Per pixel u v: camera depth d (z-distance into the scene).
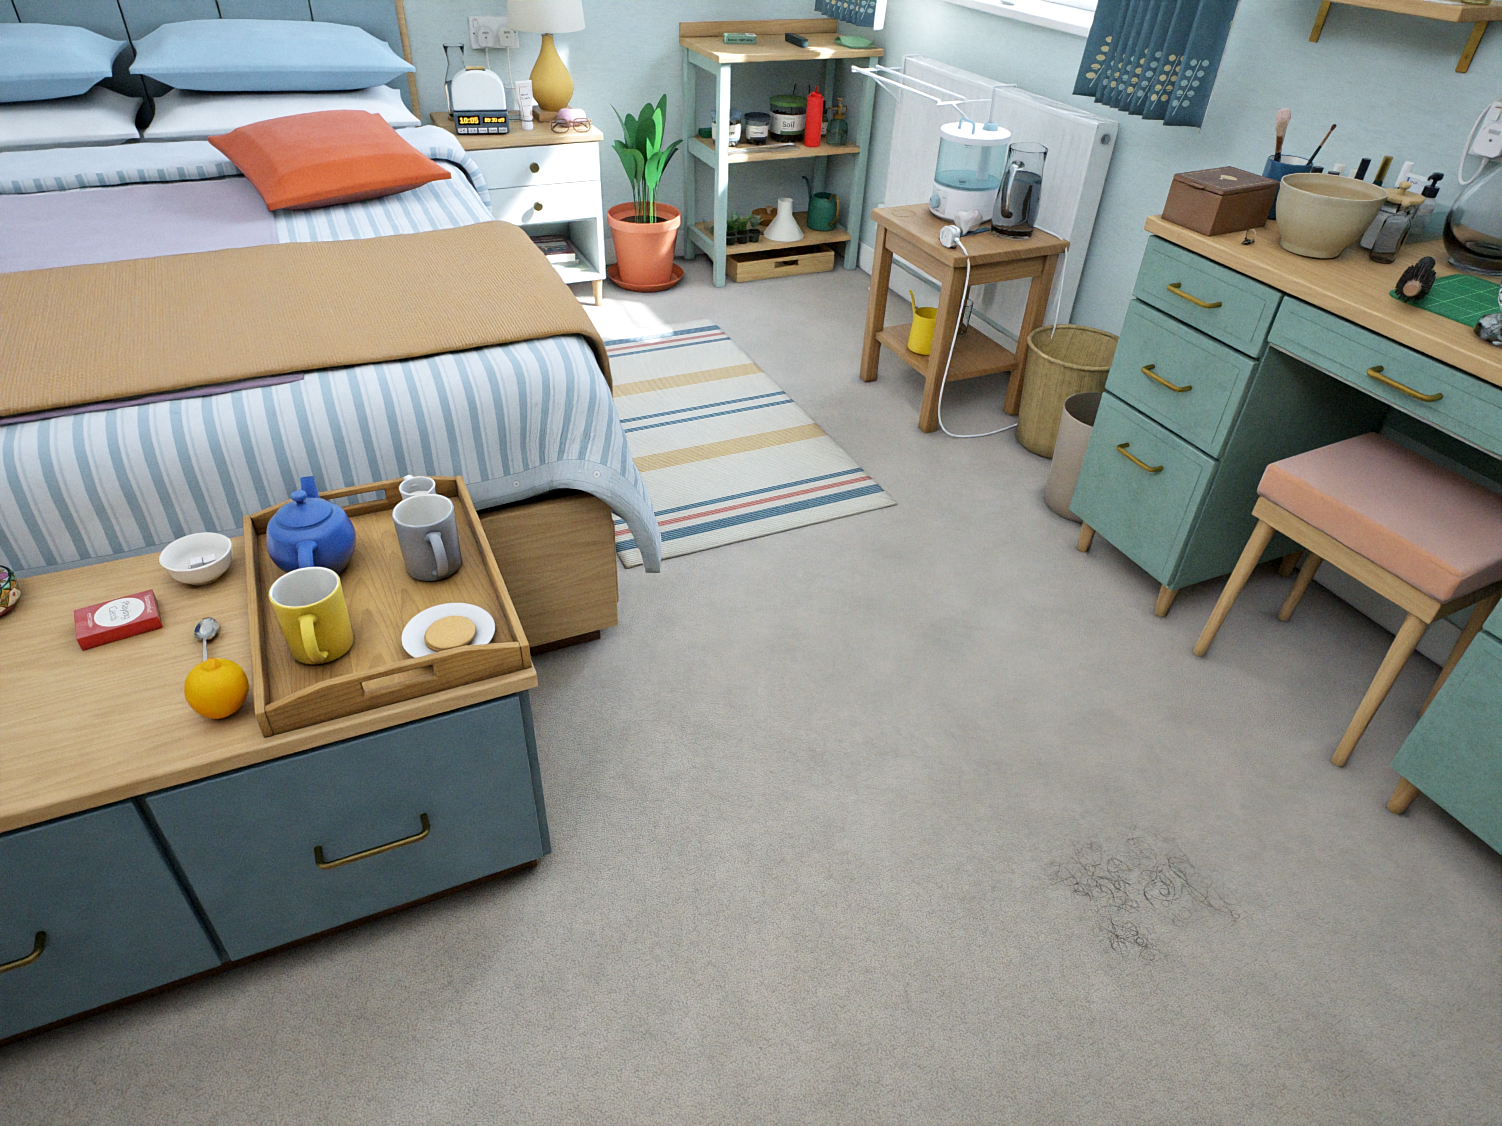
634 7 3.103
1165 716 1.794
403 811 1.227
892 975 1.361
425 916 1.406
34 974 1.126
